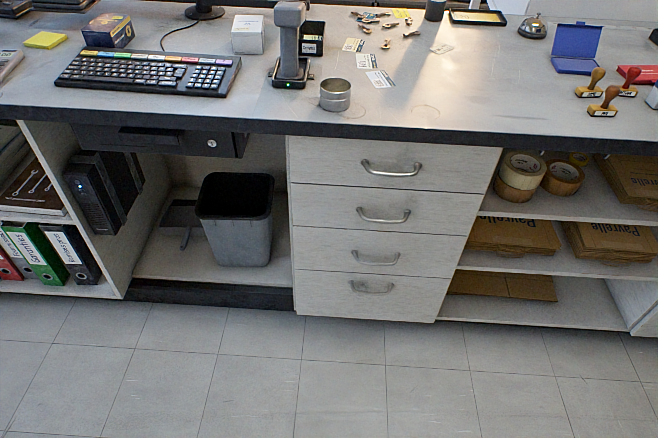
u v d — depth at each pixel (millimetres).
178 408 1413
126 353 1539
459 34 1300
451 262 1304
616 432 1403
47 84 1027
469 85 1086
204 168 1918
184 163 1903
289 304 1644
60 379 1468
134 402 1422
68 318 1629
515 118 987
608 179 1271
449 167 1046
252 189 1646
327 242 1269
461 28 1331
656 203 1161
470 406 1447
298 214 1191
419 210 1155
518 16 1413
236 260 1649
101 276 1634
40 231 1452
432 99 1033
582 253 1360
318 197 1141
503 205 1195
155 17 1318
